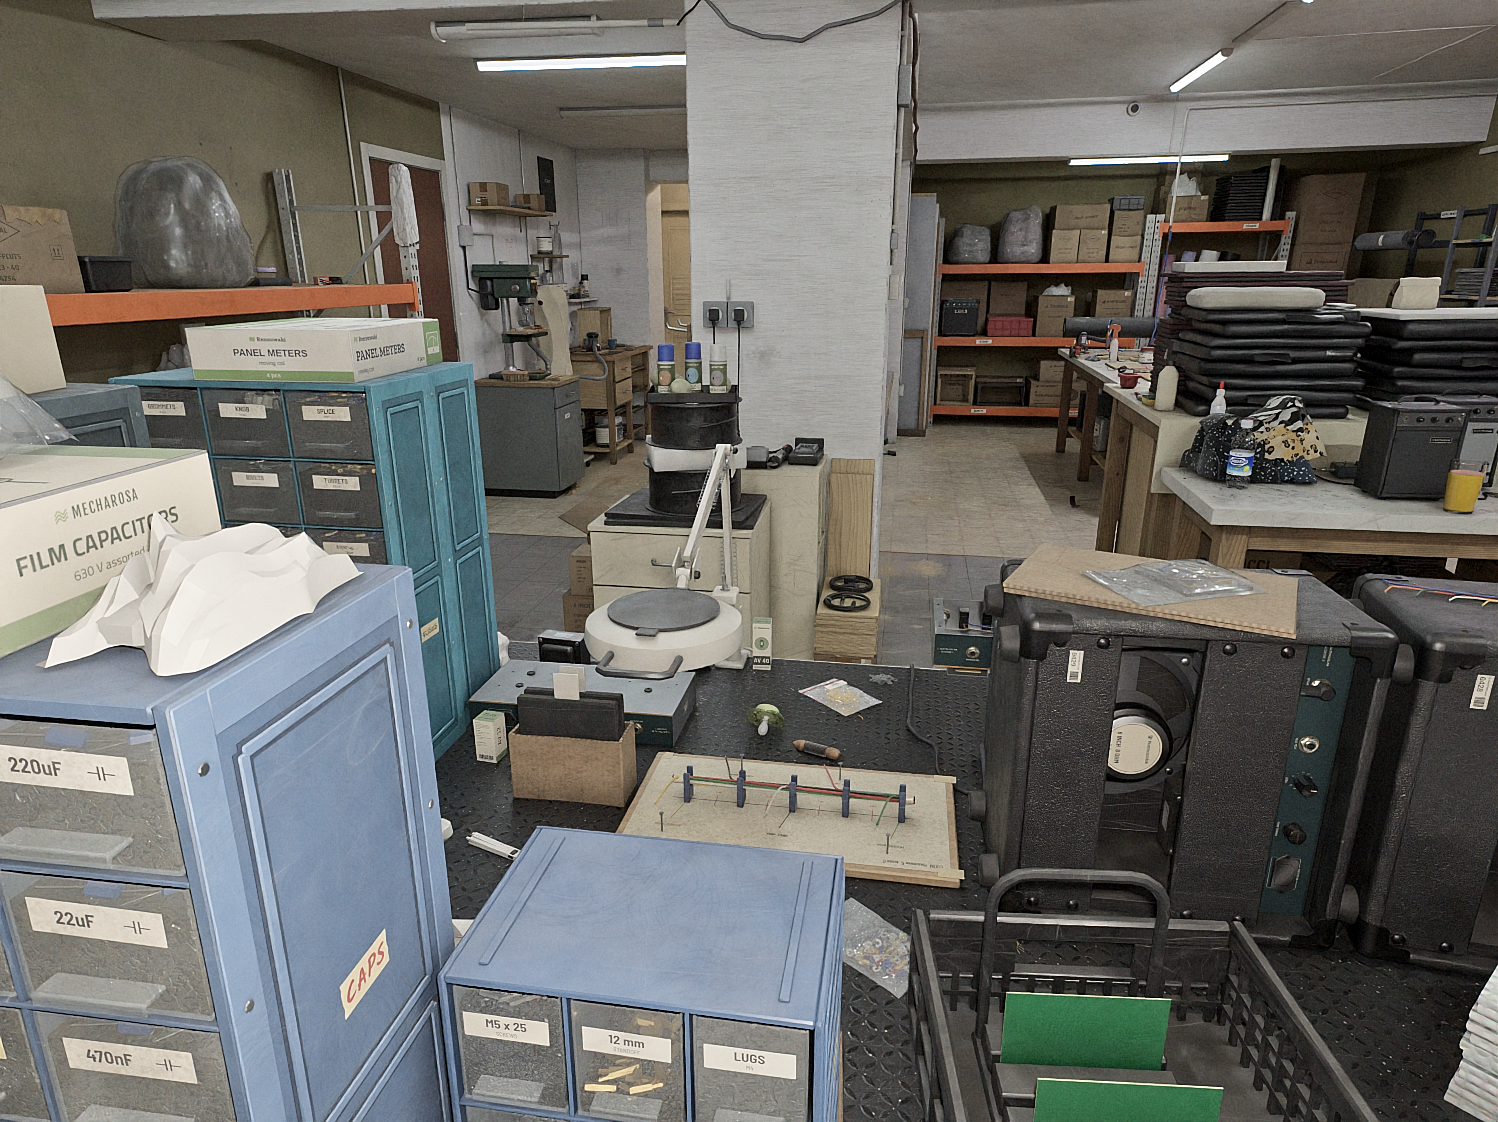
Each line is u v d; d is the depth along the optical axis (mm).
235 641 382
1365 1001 875
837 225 3040
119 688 355
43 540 398
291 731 408
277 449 1138
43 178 3132
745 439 3307
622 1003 513
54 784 361
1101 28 5104
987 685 1519
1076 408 8845
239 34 3488
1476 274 6348
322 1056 445
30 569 392
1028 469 7188
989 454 7763
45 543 399
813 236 3063
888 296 3170
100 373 3372
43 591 399
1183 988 819
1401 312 3293
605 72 4727
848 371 3175
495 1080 552
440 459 1267
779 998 510
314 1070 439
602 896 594
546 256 6973
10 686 358
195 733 351
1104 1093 658
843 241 3052
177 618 369
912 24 3337
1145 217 8812
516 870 620
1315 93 6964
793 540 3050
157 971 386
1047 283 9124
